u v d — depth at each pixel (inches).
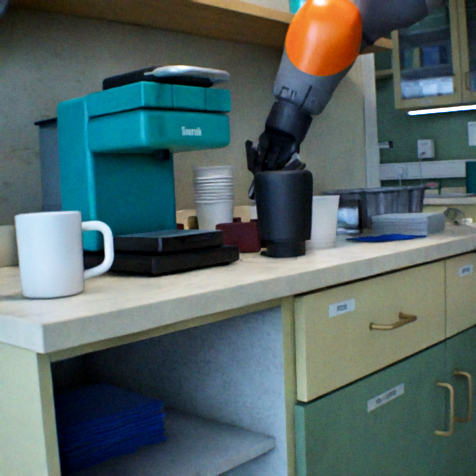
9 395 27.74
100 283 34.84
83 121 39.11
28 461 27.22
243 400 39.45
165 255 36.70
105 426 35.21
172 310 29.47
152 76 36.38
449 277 50.57
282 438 37.64
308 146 71.22
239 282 32.92
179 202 57.94
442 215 58.74
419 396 47.49
